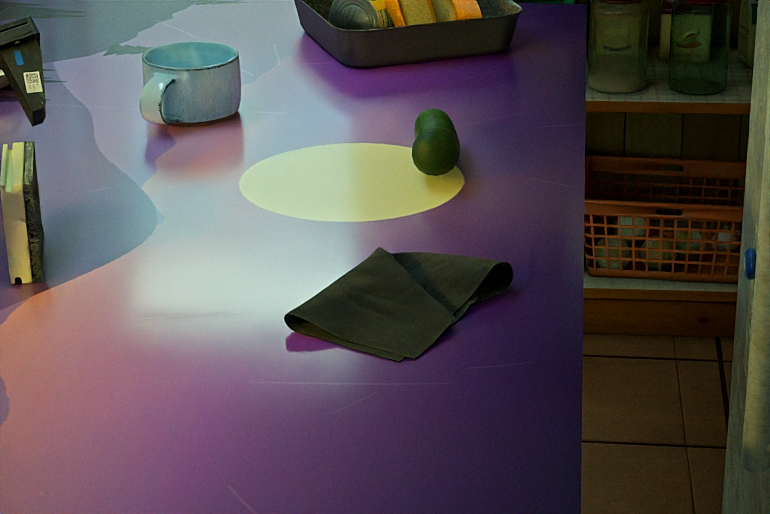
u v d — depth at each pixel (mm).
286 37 2167
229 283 1465
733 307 3350
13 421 1244
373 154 1760
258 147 1785
